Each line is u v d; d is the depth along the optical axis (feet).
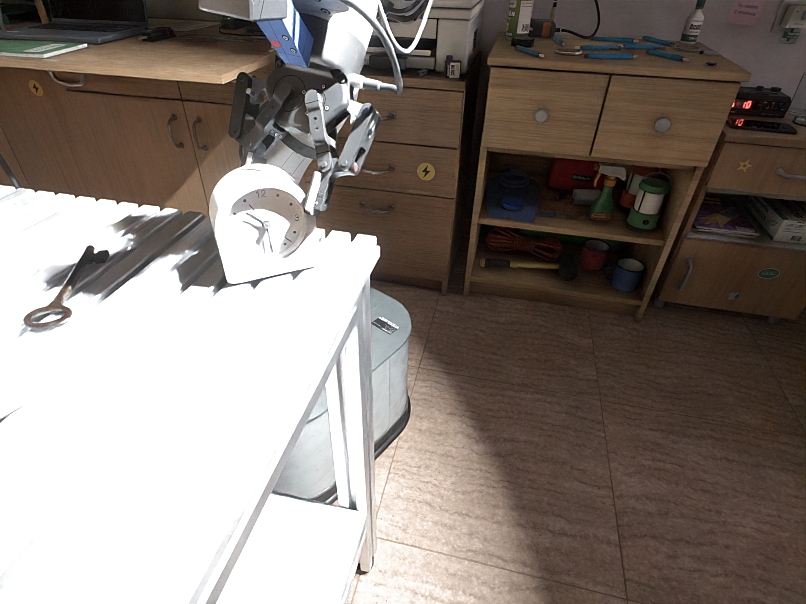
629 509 3.408
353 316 1.680
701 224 4.764
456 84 4.013
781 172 4.102
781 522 3.350
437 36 4.041
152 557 0.828
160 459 1.029
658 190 4.413
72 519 0.880
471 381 4.377
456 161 4.417
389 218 4.933
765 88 4.579
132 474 0.955
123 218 1.821
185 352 1.239
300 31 1.196
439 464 3.675
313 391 1.387
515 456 3.744
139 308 1.382
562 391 4.298
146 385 1.145
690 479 3.608
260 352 1.244
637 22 4.734
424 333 4.903
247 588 2.244
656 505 3.436
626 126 3.949
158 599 0.776
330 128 1.399
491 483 3.553
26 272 1.519
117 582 0.800
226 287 1.472
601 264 5.321
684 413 4.119
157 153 5.592
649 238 4.577
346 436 2.252
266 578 2.281
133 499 0.916
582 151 4.144
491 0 4.907
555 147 4.176
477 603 2.905
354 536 2.449
